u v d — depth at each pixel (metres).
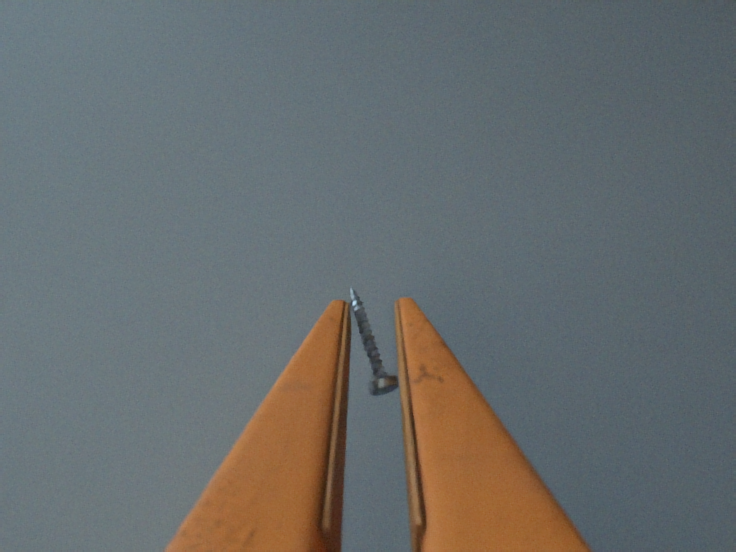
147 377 0.211
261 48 0.249
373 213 0.224
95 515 0.199
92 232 0.229
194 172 0.234
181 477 0.201
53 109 0.246
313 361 0.116
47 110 0.246
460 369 0.111
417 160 0.229
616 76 0.235
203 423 0.205
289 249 0.222
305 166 0.232
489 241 0.218
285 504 0.080
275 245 0.223
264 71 0.245
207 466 0.201
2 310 0.222
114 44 0.253
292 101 0.240
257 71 0.245
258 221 0.226
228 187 0.231
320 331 0.129
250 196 0.229
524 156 0.227
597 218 0.218
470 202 0.223
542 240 0.217
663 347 0.204
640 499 0.190
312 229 0.224
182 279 0.221
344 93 0.240
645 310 0.208
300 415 0.099
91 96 0.247
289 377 0.111
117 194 0.233
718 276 0.210
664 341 0.204
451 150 0.230
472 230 0.220
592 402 0.200
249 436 0.095
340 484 0.096
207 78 0.246
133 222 0.229
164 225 0.228
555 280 0.213
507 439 0.091
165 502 0.199
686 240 0.214
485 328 0.209
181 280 0.221
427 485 0.083
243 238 0.224
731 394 0.198
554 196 0.222
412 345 0.121
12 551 0.197
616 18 0.242
